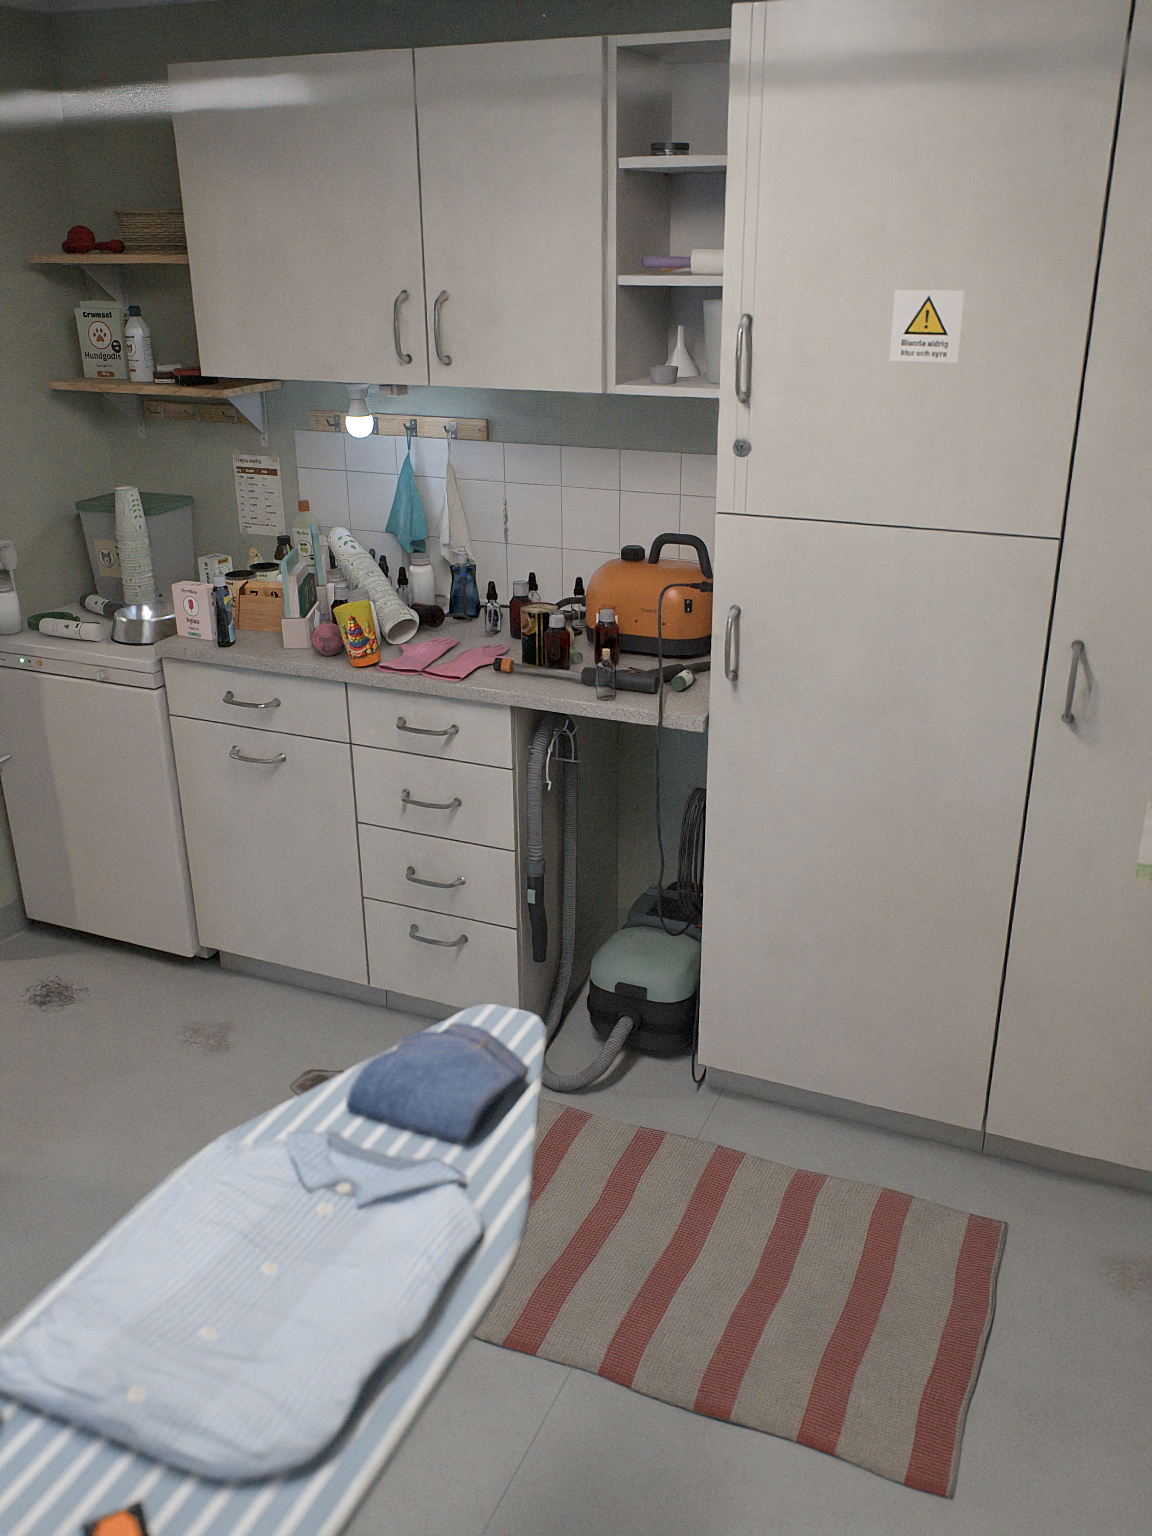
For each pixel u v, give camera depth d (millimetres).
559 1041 3090
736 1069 2794
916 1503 1965
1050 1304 2327
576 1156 2695
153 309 3417
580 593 3053
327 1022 3170
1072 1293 2351
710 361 2874
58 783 3293
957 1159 2691
